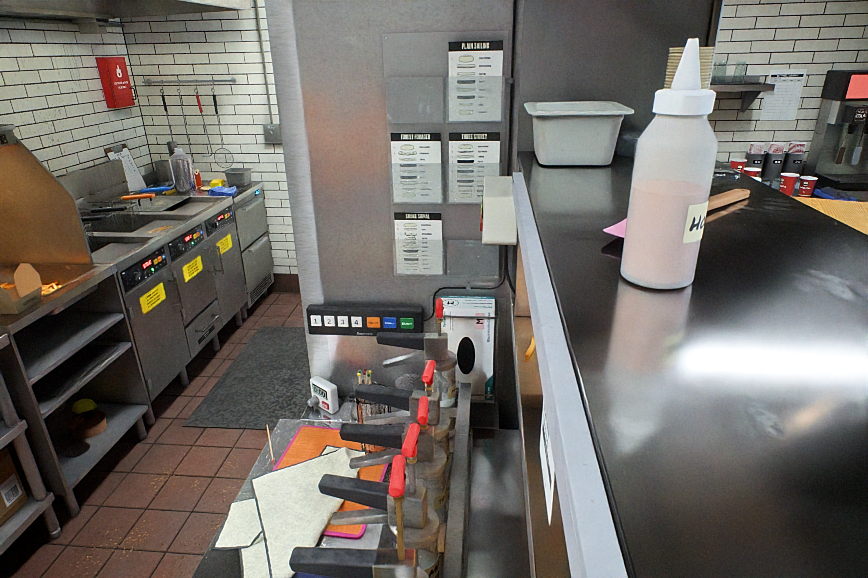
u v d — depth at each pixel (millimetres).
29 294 2012
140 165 3903
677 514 235
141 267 2624
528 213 664
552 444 319
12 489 2030
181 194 3600
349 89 1142
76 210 2322
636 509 238
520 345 996
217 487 2419
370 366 1408
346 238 1275
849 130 3210
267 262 4136
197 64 3728
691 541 223
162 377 2813
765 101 3464
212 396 3048
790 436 280
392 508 738
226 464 2553
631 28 962
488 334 1250
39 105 3017
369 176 1211
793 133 3526
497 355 1258
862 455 267
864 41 3288
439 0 1060
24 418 2047
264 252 4075
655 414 299
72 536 2192
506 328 1326
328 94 1150
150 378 2712
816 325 388
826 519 232
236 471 2509
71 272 2417
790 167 3471
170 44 3691
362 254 1287
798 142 3482
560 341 376
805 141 3541
